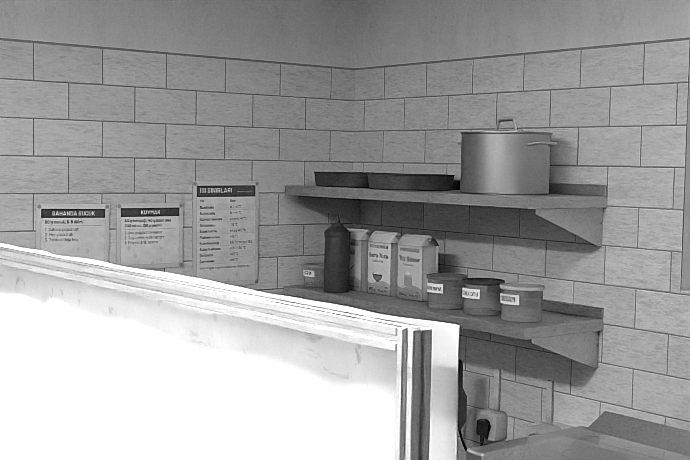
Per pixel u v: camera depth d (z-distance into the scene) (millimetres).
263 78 3424
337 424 978
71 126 3044
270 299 1004
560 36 2942
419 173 3402
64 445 1412
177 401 1211
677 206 2661
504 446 2356
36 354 1505
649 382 2737
